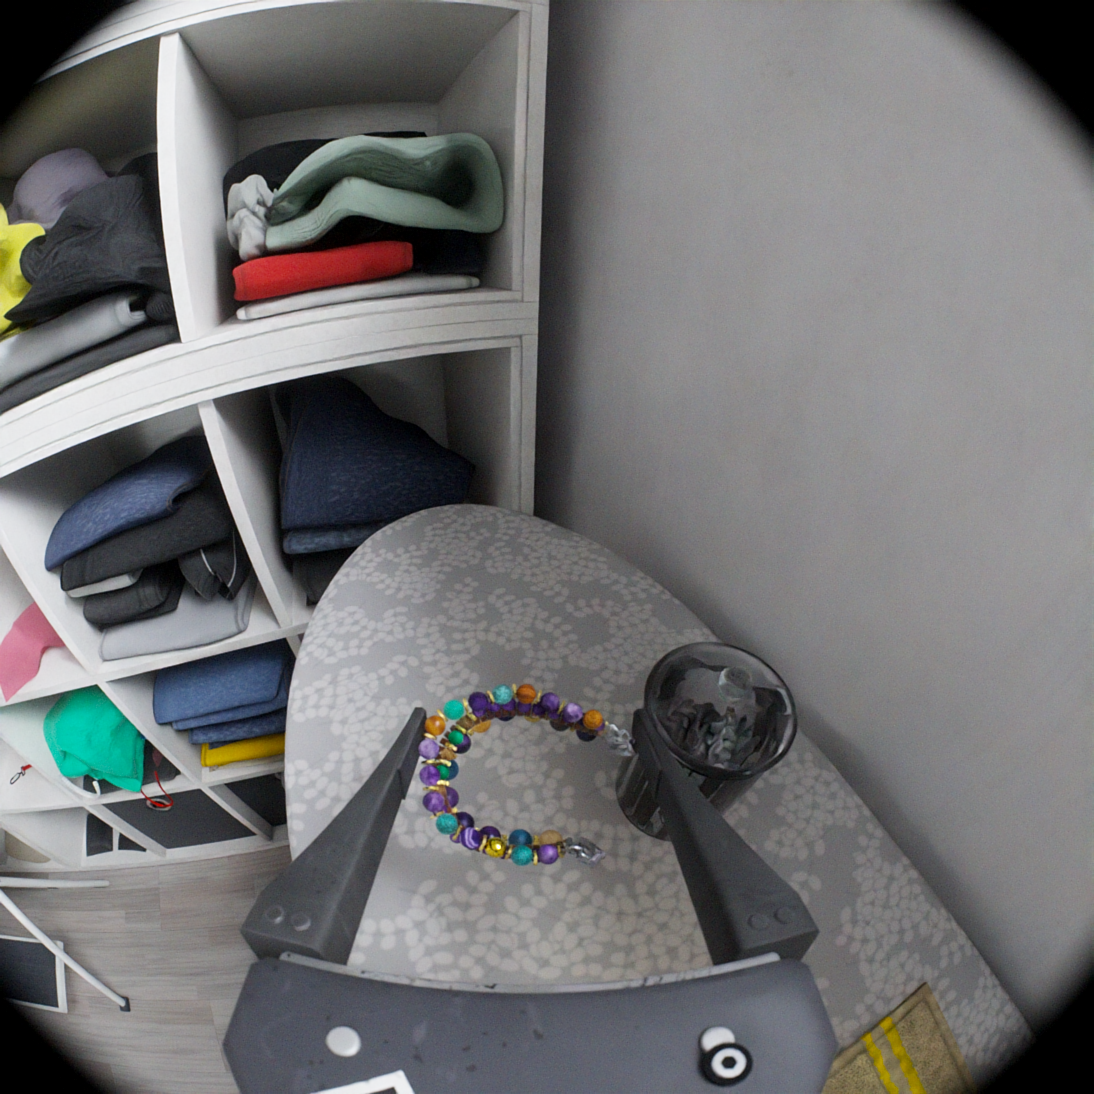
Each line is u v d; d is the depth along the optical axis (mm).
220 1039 465
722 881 84
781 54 154
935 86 90
